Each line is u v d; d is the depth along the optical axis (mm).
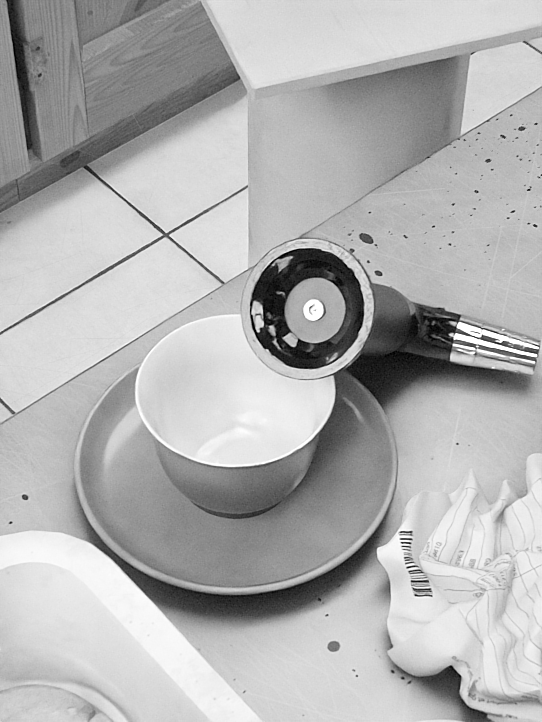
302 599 753
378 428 800
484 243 904
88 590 642
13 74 1987
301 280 733
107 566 645
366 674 728
